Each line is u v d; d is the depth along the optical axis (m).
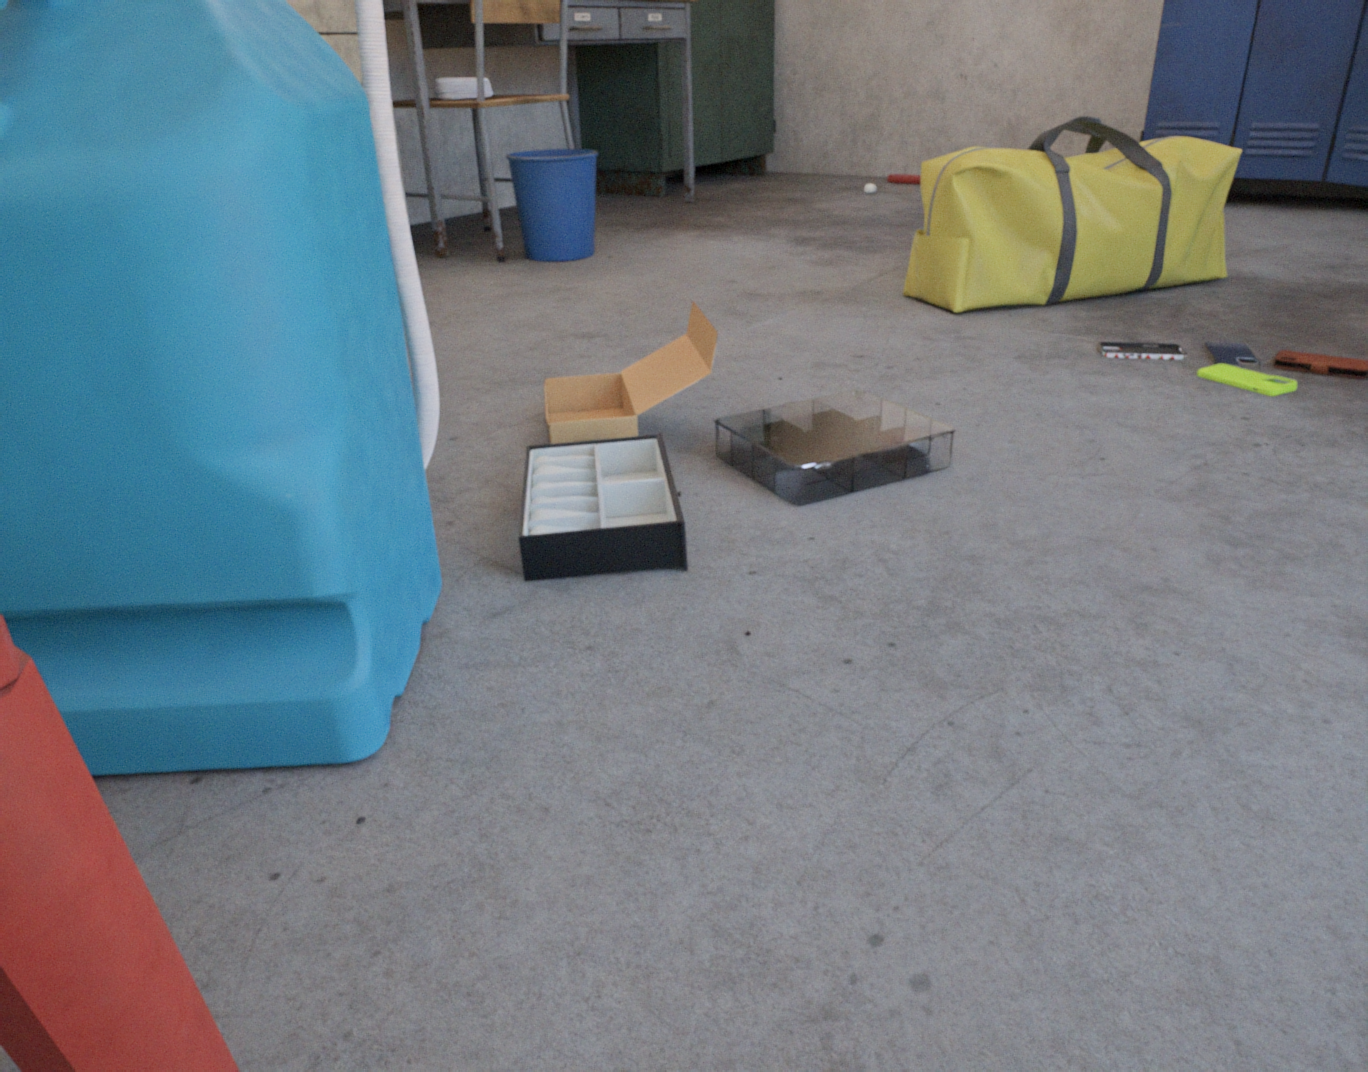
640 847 0.784
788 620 1.087
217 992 0.673
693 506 1.367
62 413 0.730
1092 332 2.112
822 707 0.942
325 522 0.787
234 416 0.747
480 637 1.075
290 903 0.742
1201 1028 0.626
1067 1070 0.604
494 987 0.670
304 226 0.757
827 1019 0.640
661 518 1.309
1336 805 0.803
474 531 1.316
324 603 0.829
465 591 1.168
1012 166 2.201
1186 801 0.812
